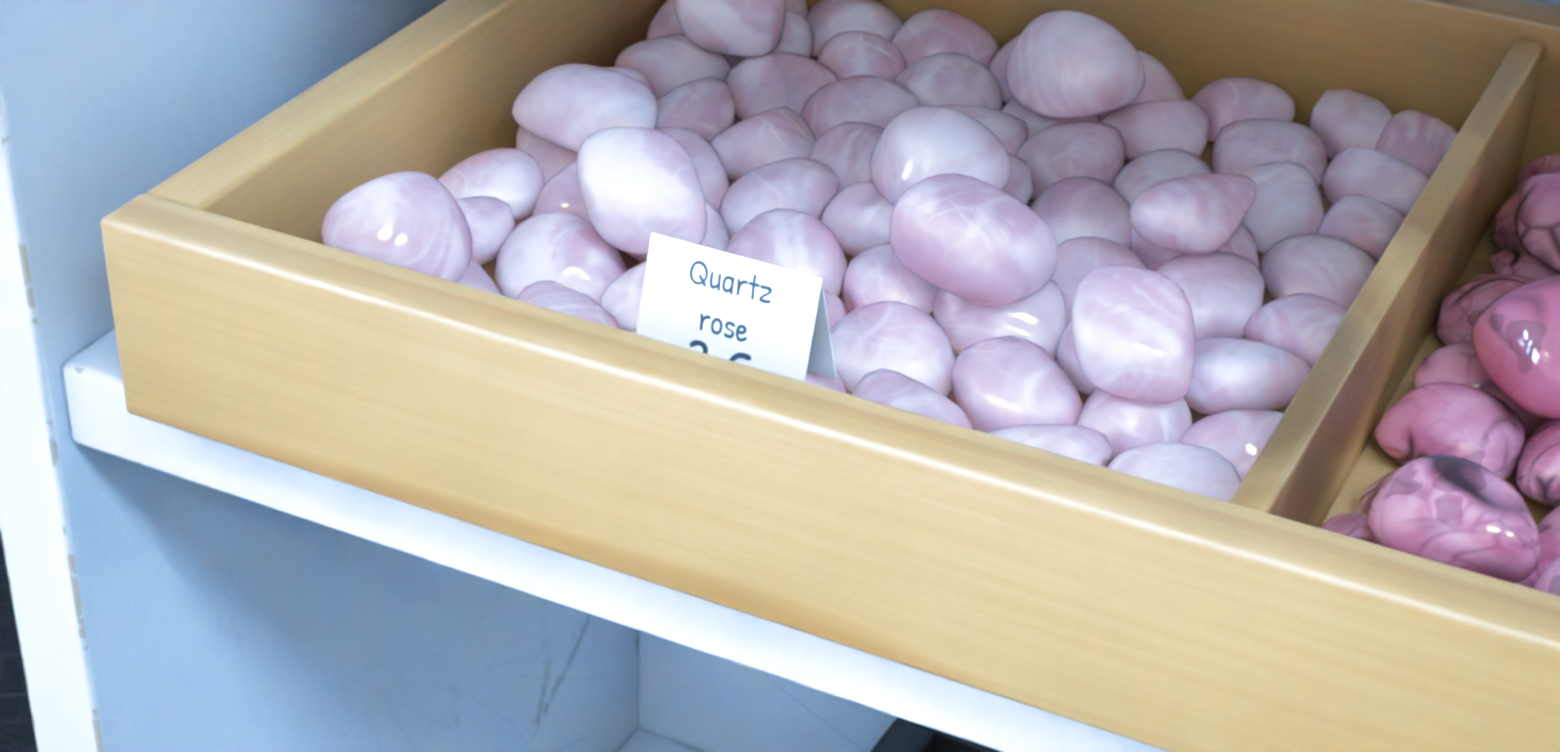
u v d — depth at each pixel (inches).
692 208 18.29
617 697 29.41
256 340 16.91
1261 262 19.14
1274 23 21.40
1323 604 14.01
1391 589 13.83
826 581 15.61
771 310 16.50
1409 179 19.89
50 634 19.80
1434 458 15.40
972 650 15.34
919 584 15.28
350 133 18.71
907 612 15.43
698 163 19.83
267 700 22.36
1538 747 13.81
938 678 16.00
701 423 15.46
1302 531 14.28
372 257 17.62
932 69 21.30
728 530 15.78
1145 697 14.90
